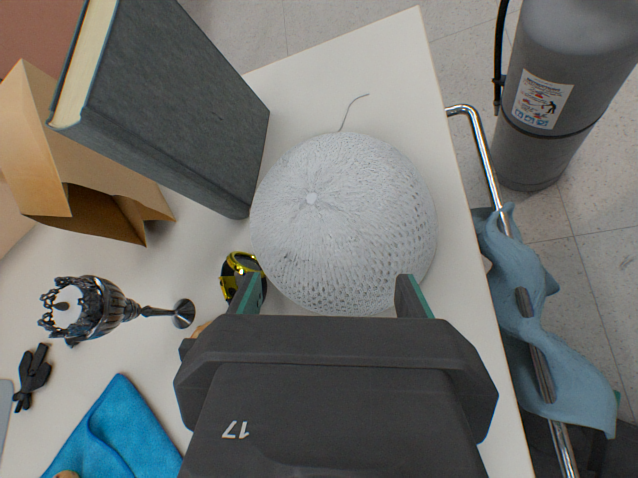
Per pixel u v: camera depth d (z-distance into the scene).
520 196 1.067
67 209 0.376
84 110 0.241
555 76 0.609
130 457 0.405
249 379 0.118
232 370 0.122
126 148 0.271
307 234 0.274
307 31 1.548
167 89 0.301
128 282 0.485
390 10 1.409
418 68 0.396
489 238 0.343
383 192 0.270
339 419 0.104
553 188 1.039
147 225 0.497
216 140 0.364
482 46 1.227
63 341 0.505
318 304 0.300
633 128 0.999
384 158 0.284
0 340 0.558
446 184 0.353
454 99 1.220
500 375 0.298
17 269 0.586
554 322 0.960
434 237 0.314
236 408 0.108
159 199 0.475
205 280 0.437
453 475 0.089
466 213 0.339
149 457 0.394
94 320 0.302
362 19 1.450
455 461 0.092
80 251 0.537
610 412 0.280
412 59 0.402
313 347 0.127
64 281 0.313
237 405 0.109
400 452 0.094
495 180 0.365
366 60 0.425
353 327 0.136
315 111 0.435
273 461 0.089
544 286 0.333
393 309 0.344
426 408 0.106
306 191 0.282
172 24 0.302
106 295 0.310
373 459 0.091
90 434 0.416
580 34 0.538
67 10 1.324
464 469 0.090
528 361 0.337
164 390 0.421
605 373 0.894
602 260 0.953
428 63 0.393
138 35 0.271
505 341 0.396
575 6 0.541
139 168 0.300
